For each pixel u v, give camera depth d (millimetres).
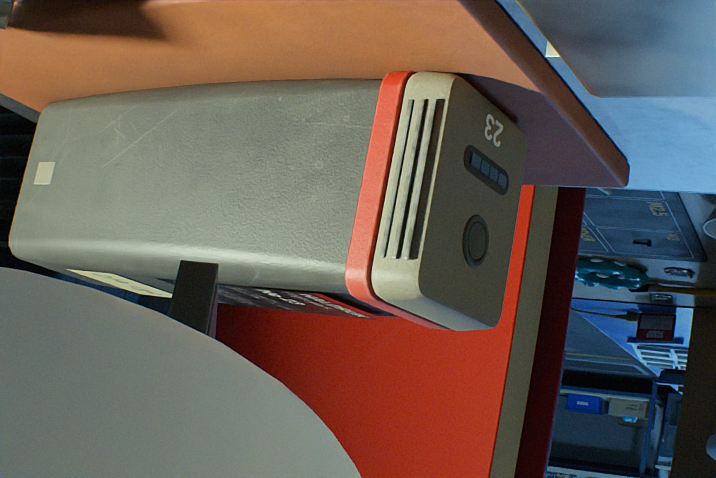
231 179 288
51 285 77
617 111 294
